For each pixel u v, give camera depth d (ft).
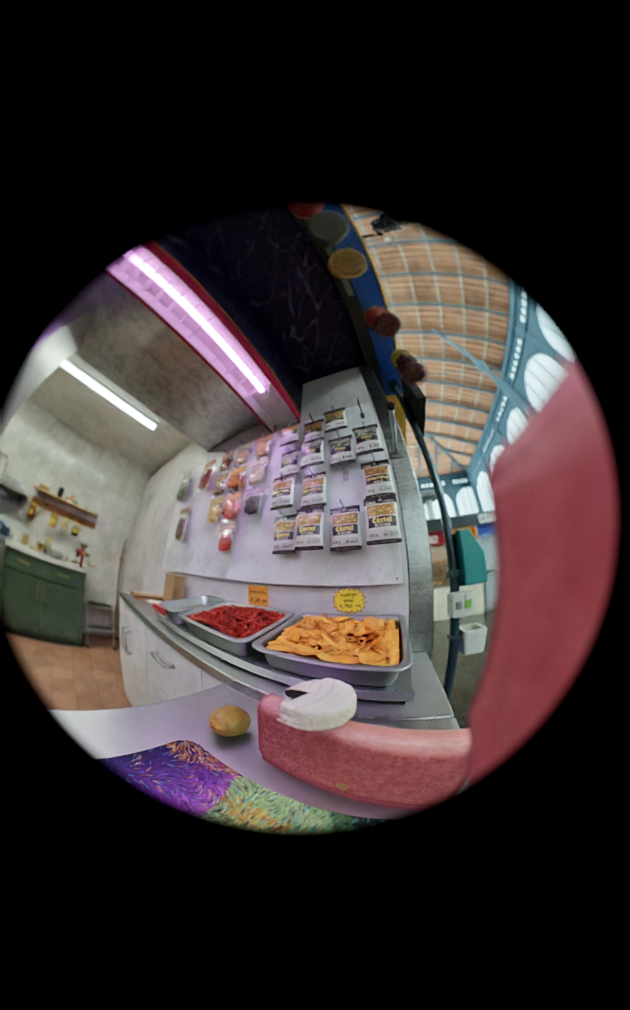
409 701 0.587
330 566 1.937
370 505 1.761
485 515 12.105
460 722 1.438
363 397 2.659
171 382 2.400
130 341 1.321
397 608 1.535
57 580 2.300
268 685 0.880
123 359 1.566
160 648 1.430
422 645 1.280
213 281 0.997
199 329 1.444
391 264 5.521
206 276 0.864
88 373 1.960
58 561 2.458
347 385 2.951
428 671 0.862
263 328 2.200
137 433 4.857
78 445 3.816
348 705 0.307
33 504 1.963
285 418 3.220
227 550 2.528
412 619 1.427
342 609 1.632
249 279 1.306
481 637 1.275
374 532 1.617
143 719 0.280
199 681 1.065
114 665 2.674
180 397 2.778
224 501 3.168
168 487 5.162
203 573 2.820
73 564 3.040
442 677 3.657
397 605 1.546
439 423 24.669
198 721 0.414
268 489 2.746
